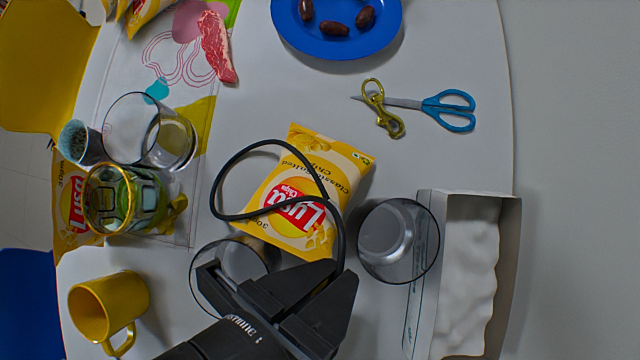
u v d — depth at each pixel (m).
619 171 0.159
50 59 0.520
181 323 0.313
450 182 0.329
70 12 0.510
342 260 0.201
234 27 0.352
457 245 0.288
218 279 0.187
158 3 0.324
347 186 0.285
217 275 0.182
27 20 0.391
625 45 0.135
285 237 0.272
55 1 0.444
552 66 0.258
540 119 0.287
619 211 0.155
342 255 0.201
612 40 0.152
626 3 0.116
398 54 0.346
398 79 0.343
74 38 0.567
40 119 0.535
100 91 0.345
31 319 0.443
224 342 0.113
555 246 0.239
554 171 0.257
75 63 0.603
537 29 0.279
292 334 0.135
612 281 0.146
